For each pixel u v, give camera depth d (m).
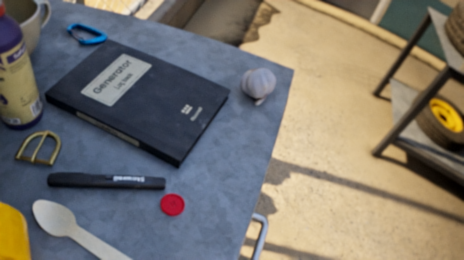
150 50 0.496
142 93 0.427
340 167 1.478
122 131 0.396
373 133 1.600
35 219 0.358
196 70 0.477
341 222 1.342
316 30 2.040
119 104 0.417
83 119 0.423
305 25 2.059
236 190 0.382
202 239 0.353
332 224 1.336
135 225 0.358
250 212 0.369
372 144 1.562
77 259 0.339
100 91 0.427
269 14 2.089
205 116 0.412
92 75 0.442
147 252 0.345
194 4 1.924
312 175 1.448
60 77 0.463
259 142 0.416
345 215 1.358
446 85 1.910
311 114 1.631
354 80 1.802
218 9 2.069
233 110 0.441
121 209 0.366
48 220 0.355
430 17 1.202
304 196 1.395
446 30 1.045
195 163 0.397
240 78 0.473
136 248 0.346
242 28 1.973
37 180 0.381
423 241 1.310
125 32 0.518
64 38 0.509
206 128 0.420
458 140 1.287
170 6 1.548
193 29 1.932
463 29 0.937
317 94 1.710
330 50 1.934
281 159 1.482
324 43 1.968
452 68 0.957
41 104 0.412
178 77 0.444
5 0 0.442
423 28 1.268
